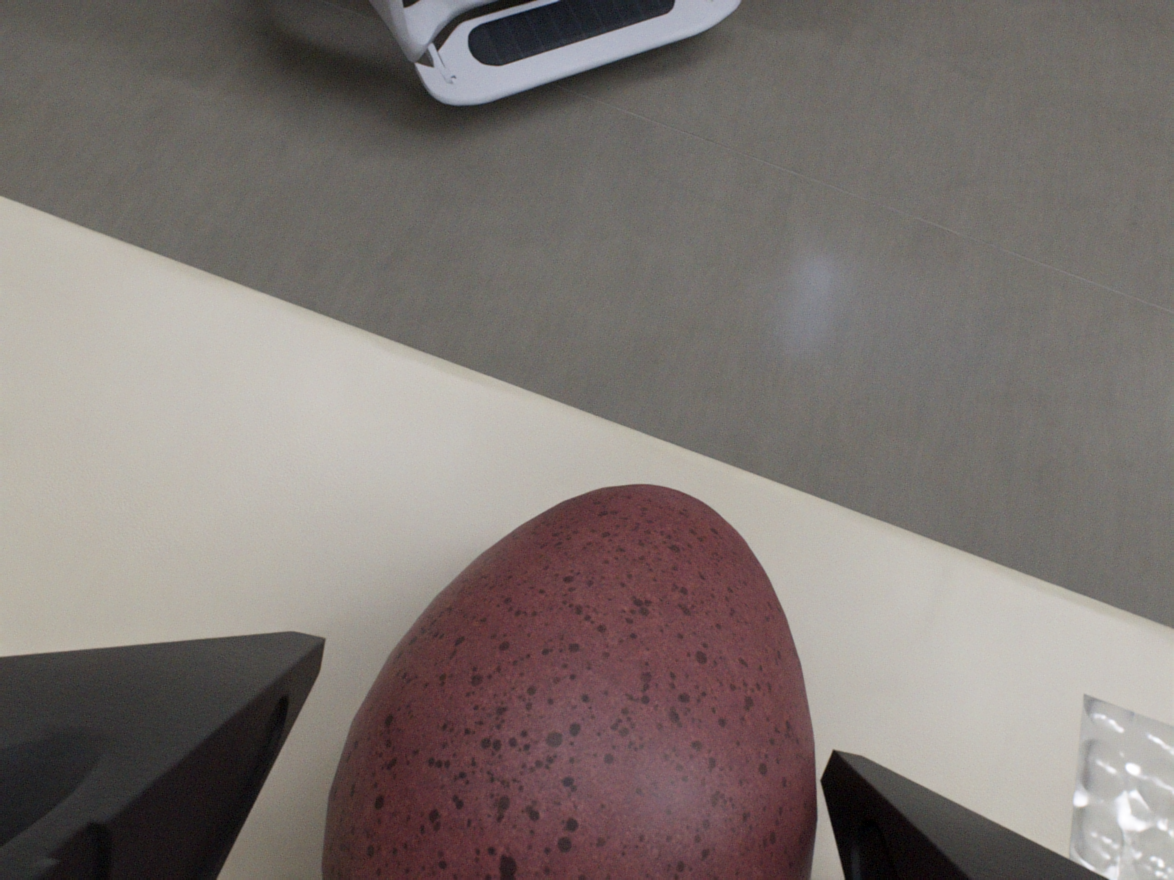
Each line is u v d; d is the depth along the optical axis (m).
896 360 1.123
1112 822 0.139
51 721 0.058
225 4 1.203
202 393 0.147
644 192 1.174
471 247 1.101
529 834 0.074
